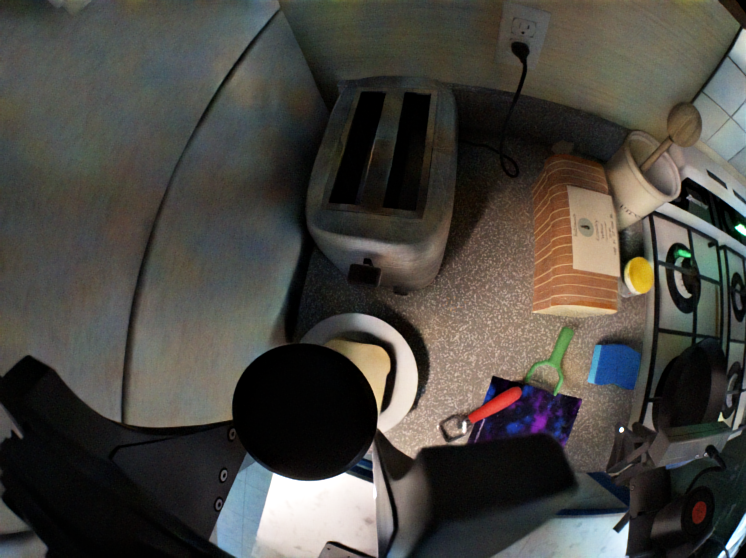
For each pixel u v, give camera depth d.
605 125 0.324
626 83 0.233
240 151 0.287
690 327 0.326
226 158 0.268
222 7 0.172
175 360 0.238
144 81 0.139
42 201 0.090
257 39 0.245
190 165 0.221
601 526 0.249
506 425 0.359
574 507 0.898
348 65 0.398
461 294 0.417
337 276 0.460
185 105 0.191
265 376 0.109
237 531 1.206
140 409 0.189
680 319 0.339
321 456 0.102
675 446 0.104
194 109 0.203
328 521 0.363
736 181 0.174
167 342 0.227
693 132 0.121
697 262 0.343
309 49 0.367
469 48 0.311
